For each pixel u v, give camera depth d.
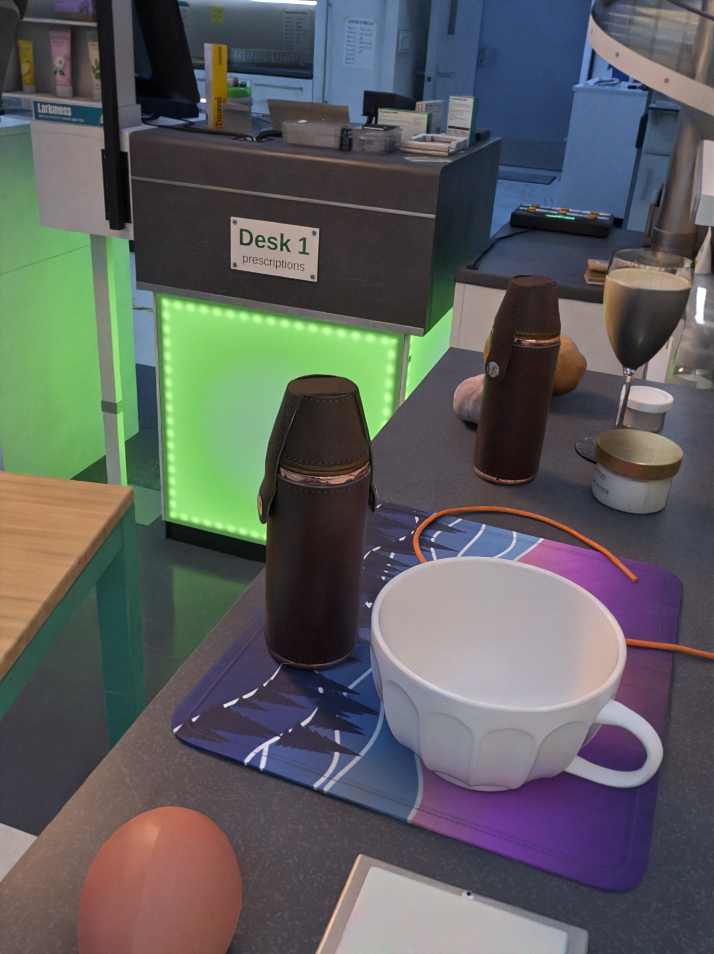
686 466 0.778
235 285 1.962
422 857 0.399
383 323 1.878
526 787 0.436
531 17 8.251
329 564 0.470
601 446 0.694
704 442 0.826
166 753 0.445
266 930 0.363
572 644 0.463
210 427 2.152
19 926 0.358
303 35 4.626
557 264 1.837
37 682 1.838
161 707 0.474
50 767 1.638
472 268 1.755
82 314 2.509
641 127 4.540
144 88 2.075
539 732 0.381
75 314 2.479
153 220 1.964
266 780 0.434
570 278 1.741
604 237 2.091
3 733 1.706
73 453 2.606
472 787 0.431
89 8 1.830
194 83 1.992
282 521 0.464
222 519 2.256
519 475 0.719
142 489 2.579
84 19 1.842
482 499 0.702
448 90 4.486
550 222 2.116
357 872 0.383
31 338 2.322
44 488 0.854
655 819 0.426
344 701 0.483
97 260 2.141
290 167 1.810
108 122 1.860
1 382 2.247
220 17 4.730
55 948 0.351
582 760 0.422
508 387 0.687
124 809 0.413
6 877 0.378
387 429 0.810
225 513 2.245
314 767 0.440
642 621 0.565
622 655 0.411
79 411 2.591
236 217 1.891
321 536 0.461
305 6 4.564
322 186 1.804
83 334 2.533
